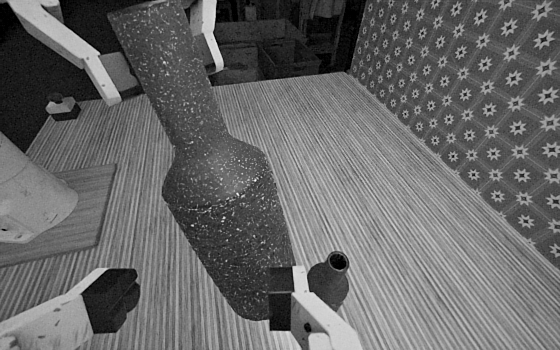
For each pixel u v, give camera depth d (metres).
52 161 0.717
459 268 0.515
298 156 0.747
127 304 0.095
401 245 0.549
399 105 0.872
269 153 0.754
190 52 0.100
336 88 1.046
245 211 0.128
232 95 0.993
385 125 0.865
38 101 2.510
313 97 0.991
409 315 0.453
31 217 0.517
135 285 0.100
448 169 0.718
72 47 0.090
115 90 0.101
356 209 0.615
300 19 2.669
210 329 0.433
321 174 0.696
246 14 3.841
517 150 0.544
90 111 0.899
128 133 0.813
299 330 0.081
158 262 0.514
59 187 0.566
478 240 0.560
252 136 0.811
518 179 0.554
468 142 0.651
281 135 0.817
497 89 0.560
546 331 0.438
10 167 0.461
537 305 0.467
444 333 0.434
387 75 0.902
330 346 0.061
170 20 0.090
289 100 0.972
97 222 0.563
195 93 0.106
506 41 0.525
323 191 0.653
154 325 0.436
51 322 0.075
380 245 0.548
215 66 0.126
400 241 0.556
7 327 0.068
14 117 2.311
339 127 0.853
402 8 0.777
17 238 0.525
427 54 0.720
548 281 0.499
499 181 0.594
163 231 0.565
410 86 0.806
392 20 0.827
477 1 0.565
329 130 0.840
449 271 0.510
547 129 0.487
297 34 2.470
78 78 2.868
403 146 0.787
